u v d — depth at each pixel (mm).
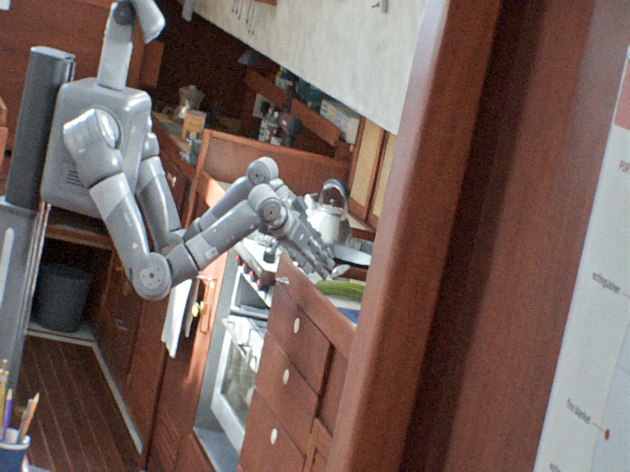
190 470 5097
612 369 944
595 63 1028
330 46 5039
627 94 978
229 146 5612
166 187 4493
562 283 1024
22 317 4343
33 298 7498
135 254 4011
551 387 1016
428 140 1126
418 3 4249
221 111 7562
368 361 1148
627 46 991
